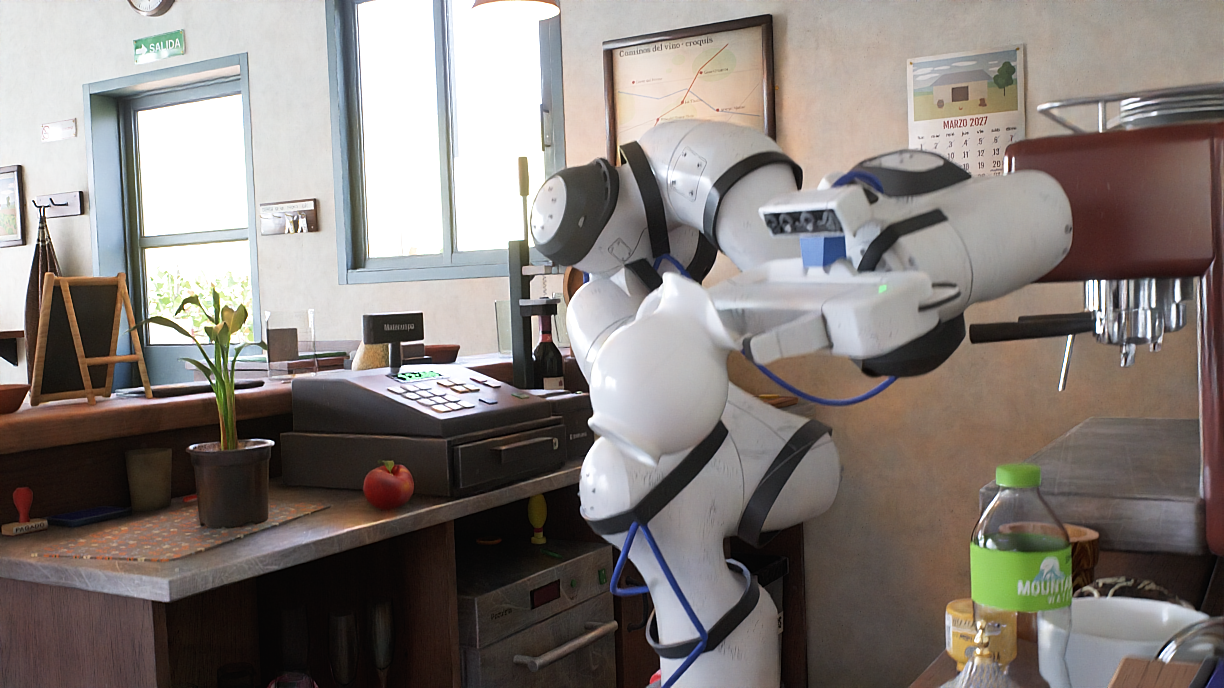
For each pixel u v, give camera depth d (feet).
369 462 6.769
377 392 6.780
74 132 16.497
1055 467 4.208
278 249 14.605
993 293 2.864
